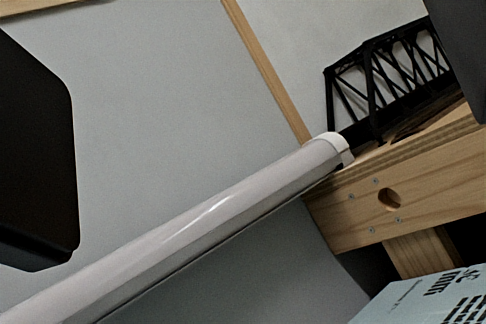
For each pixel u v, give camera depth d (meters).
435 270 0.596
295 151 0.622
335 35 0.807
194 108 0.631
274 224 0.639
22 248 0.072
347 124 0.758
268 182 0.566
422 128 0.564
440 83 0.813
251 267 0.603
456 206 0.528
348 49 0.813
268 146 0.672
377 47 0.835
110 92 0.578
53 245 0.076
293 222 0.655
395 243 0.621
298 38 0.761
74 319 0.418
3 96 0.075
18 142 0.075
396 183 0.567
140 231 0.546
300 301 0.623
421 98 0.760
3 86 0.075
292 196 0.589
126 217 0.543
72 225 0.081
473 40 0.058
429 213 0.552
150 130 0.590
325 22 0.804
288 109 0.702
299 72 0.740
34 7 0.556
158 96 0.609
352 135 0.673
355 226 0.627
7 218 0.068
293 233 0.649
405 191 0.563
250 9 0.728
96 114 0.561
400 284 0.598
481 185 0.503
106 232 0.527
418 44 0.918
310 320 0.622
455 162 0.512
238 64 0.689
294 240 0.647
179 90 0.627
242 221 0.530
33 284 0.477
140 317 0.518
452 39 0.068
